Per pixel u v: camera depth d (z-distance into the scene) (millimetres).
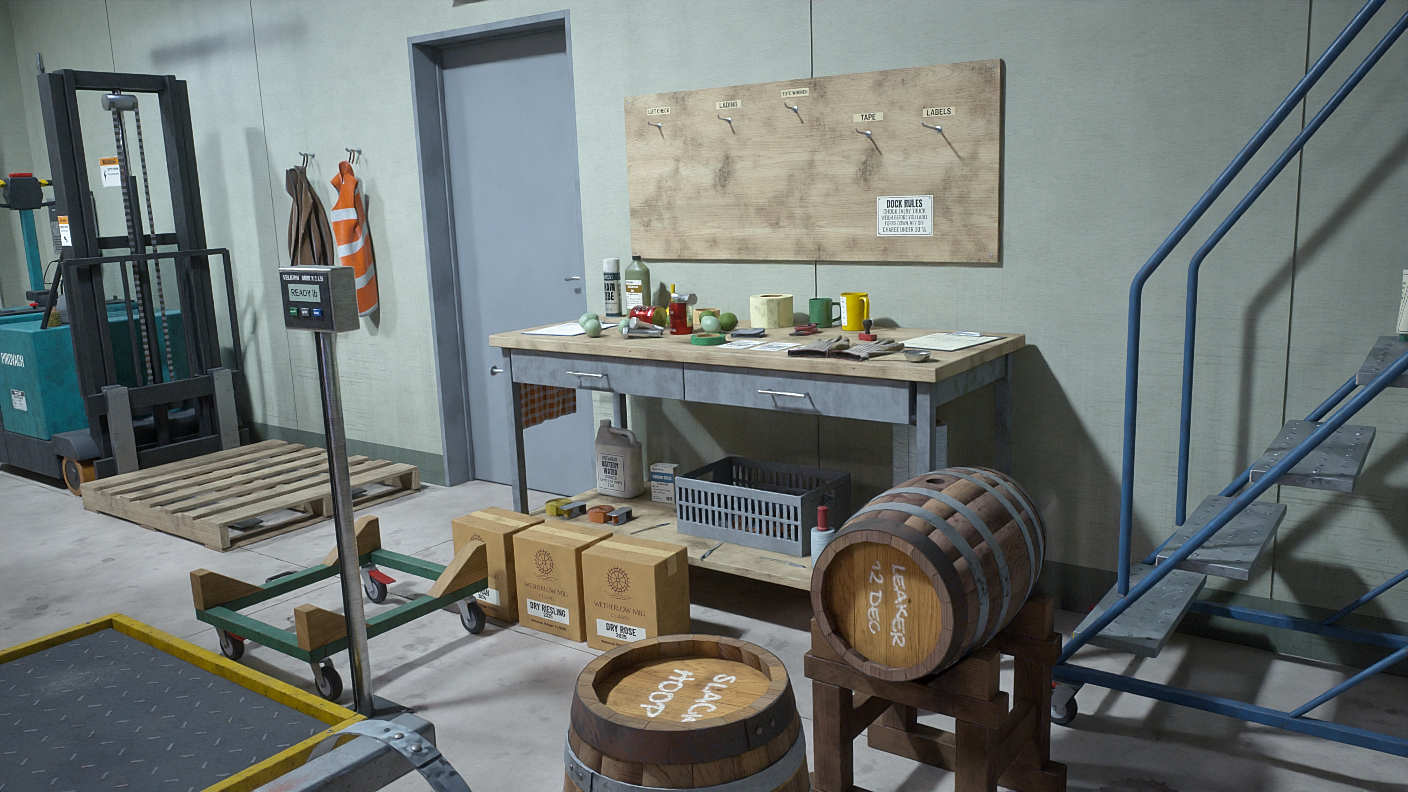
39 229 7243
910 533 2051
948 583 2005
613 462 4095
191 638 3476
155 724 2748
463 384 5168
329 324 2603
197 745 2633
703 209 3973
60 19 6604
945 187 3405
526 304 4858
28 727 2754
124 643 3268
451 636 3419
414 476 5081
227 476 5096
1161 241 3070
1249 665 3008
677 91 3949
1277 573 3044
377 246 5164
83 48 6498
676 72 3957
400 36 4804
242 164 5713
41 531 4698
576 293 4665
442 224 4997
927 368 2800
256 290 5848
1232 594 3127
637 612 3168
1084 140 3146
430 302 5007
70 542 4528
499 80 4709
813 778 2398
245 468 5182
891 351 3049
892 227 3537
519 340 3681
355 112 5083
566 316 4724
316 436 5756
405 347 5175
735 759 1433
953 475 2309
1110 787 2439
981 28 3265
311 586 3908
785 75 3691
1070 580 3412
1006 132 3277
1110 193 3129
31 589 3979
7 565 4260
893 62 3452
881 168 3523
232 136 5722
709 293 4048
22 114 7097
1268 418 2987
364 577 3714
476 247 4985
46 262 7296
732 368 3195
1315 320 2875
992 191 3318
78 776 2506
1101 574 3349
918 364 2853
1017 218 3305
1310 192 2828
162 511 4560
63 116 4914
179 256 5350
